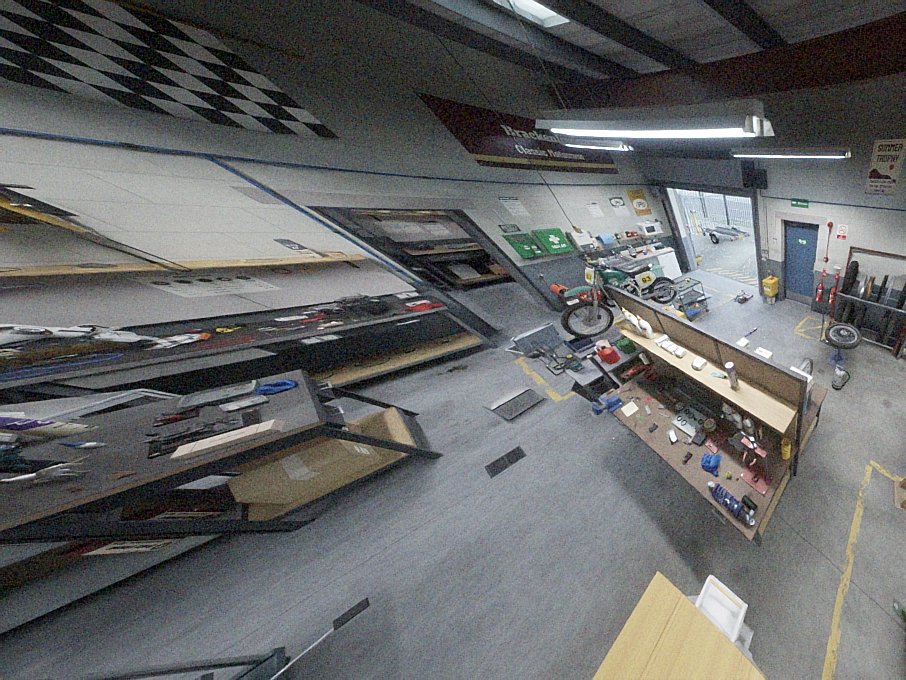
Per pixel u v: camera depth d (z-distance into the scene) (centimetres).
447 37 288.4
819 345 429.4
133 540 211.6
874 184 327.8
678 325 185.0
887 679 159.3
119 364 262.0
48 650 199.7
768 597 180.6
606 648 166.6
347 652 178.7
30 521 179.9
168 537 217.7
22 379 250.7
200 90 272.4
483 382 343.3
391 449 240.8
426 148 340.6
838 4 179.9
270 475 224.8
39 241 263.9
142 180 272.0
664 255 601.8
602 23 211.9
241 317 307.1
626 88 313.7
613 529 210.8
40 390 255.5
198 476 199.7
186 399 229.1
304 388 236.5
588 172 466.1
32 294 266.8
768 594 181.7
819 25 202.8
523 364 372.1
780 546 202.4
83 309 275.2
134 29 260.8
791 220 446.3
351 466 236.4
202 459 193.7
